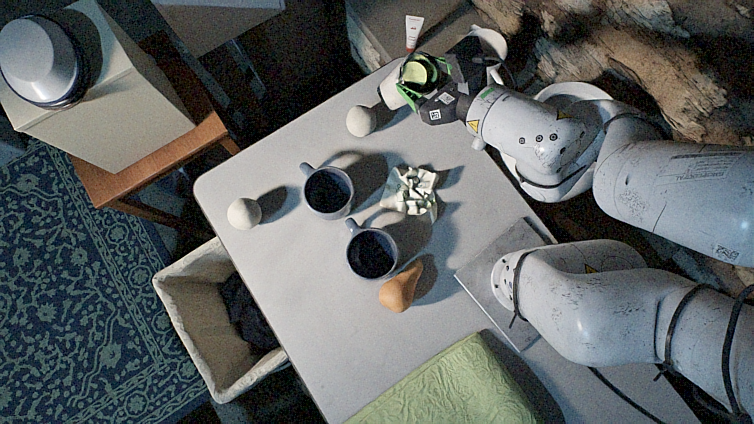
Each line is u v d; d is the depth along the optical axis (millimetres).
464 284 759
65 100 623
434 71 596
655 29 705
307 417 1399
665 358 331
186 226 1206
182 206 1586
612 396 719
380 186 816
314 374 727
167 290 898
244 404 1409
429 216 801
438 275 772
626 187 327
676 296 346
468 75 468
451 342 742
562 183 472
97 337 1458
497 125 459
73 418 1392
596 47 849
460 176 822
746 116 669
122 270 1518
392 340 742
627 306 350
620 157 345
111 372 1429
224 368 913
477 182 819
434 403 704
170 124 832
